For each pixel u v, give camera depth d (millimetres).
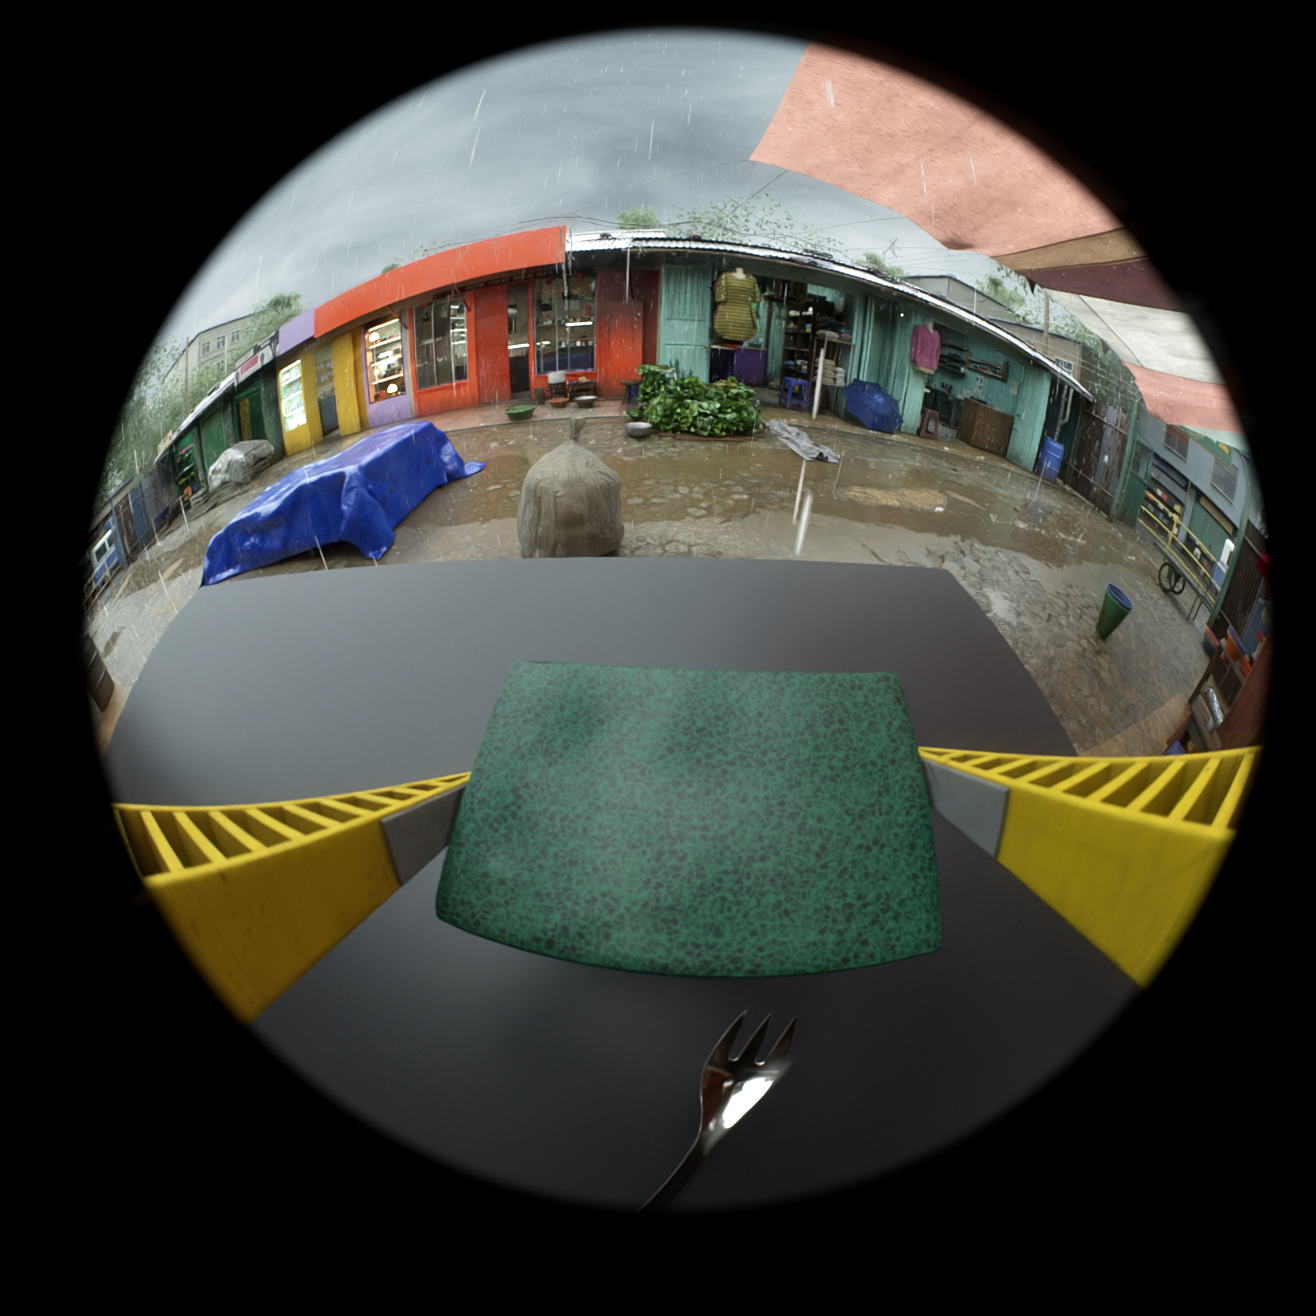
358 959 89
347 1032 52
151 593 1585
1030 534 2712
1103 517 4368
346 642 240
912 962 108
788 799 77
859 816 72
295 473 2259
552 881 66
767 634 267
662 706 94
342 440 5050
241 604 268
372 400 5355
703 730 89
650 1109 63
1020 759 60
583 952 56
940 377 7329
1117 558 2830
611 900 64
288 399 4789
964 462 4420
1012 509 3164
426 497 2550
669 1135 51
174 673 170
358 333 4313
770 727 89
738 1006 103
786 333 6525
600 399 5361
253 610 261
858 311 4345
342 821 53
